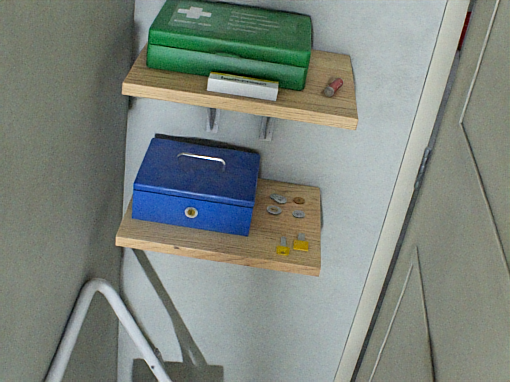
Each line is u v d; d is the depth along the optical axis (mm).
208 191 1151
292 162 1325
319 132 1286
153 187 1142
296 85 1033
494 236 841
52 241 888
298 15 1139
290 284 1489
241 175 1207
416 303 1190
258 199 1285
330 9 1158
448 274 1029
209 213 1164
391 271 2653
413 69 1205
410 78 1215
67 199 935
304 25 1101
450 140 1157
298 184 1349
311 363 1617
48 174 822
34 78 707
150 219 1179
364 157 1308
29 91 698
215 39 1002
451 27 1158
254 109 993
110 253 1343
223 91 996
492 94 961
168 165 1201
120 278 1514
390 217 1378
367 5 1149
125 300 1549
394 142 1287
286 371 1638
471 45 1115
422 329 1098
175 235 1160
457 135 1098
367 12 1155
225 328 1574
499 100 925
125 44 1157
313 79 1085
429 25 1159
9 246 712
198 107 1275
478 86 1039
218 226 1177
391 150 1296
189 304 1541
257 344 1595
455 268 999
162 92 988
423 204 1275
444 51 1182
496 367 760
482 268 879
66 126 869
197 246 1144
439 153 1219
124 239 1137
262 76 1029
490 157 926
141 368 1669
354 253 1433
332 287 1486
